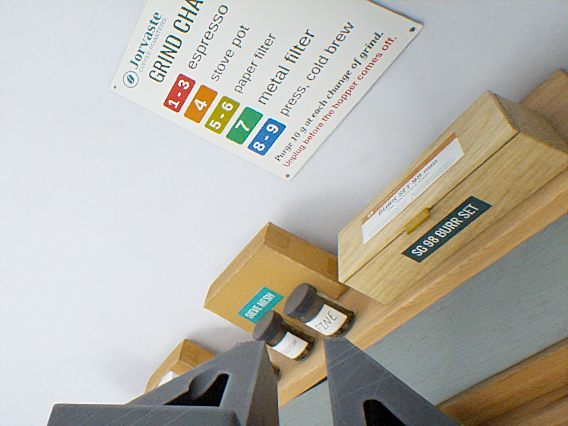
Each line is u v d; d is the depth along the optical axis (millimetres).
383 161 912
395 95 850
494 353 1032
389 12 788
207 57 926
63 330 1553
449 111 833
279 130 947
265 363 112
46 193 1269
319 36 841
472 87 804
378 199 848
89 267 1353
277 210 1042
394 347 1114
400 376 1149
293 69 882
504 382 1033
